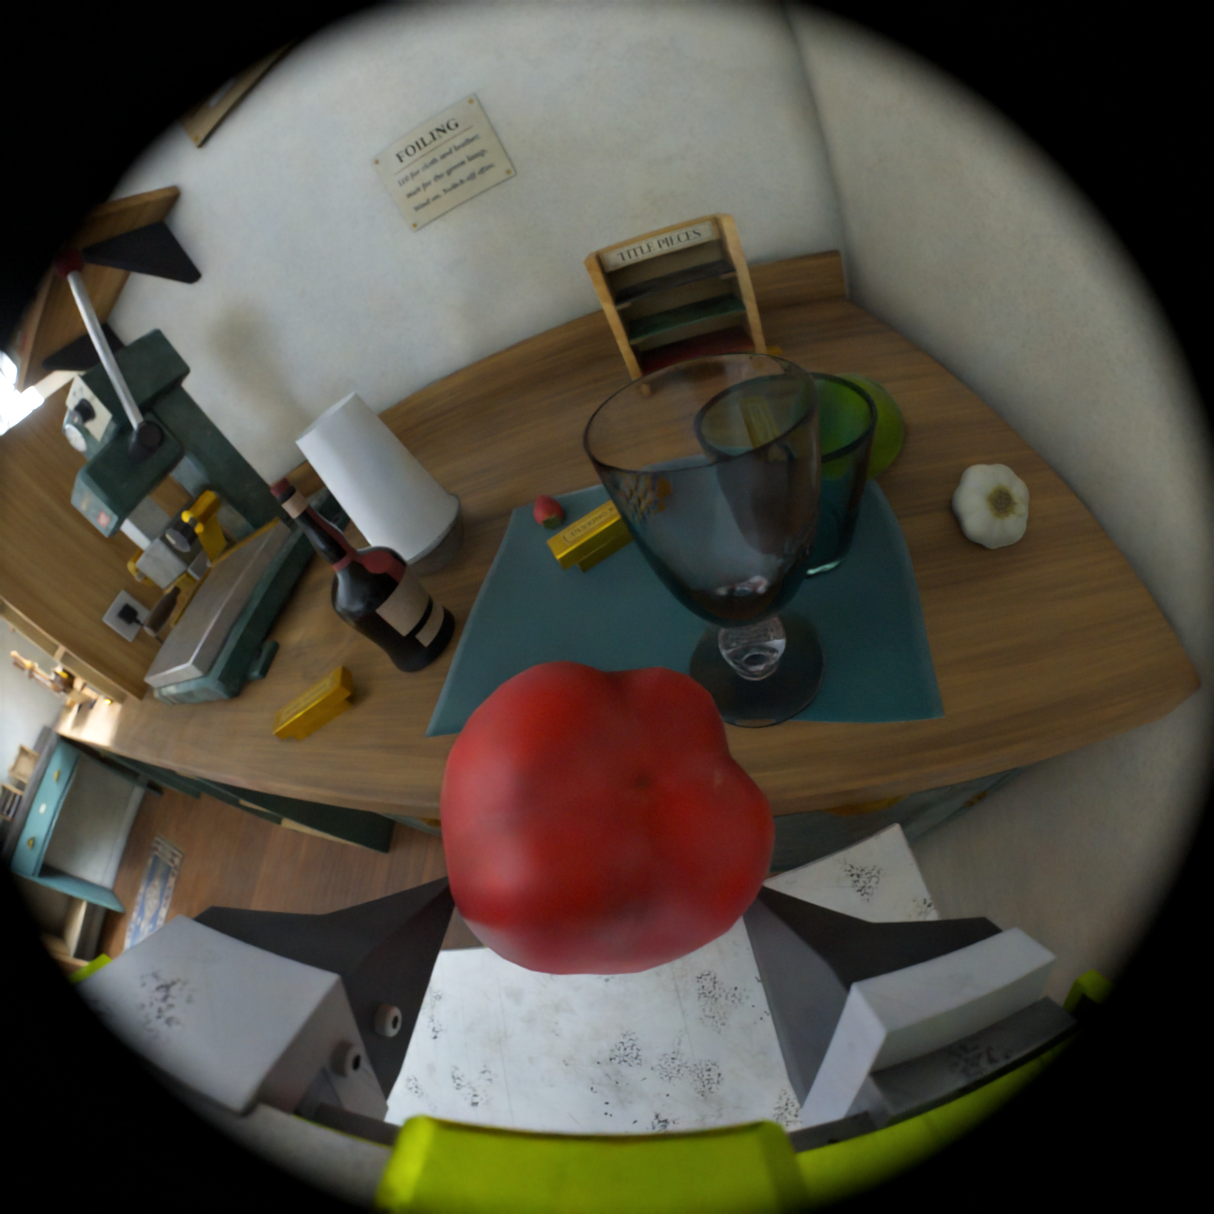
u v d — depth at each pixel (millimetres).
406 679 317
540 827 72
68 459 508
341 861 1276
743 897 71
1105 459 158
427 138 352
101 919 1547
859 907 137
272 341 574
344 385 656
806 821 349
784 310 494
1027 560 178
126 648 630
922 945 52
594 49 267
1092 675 130
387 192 408
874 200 303
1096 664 131
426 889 93
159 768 984
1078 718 125
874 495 250
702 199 417
